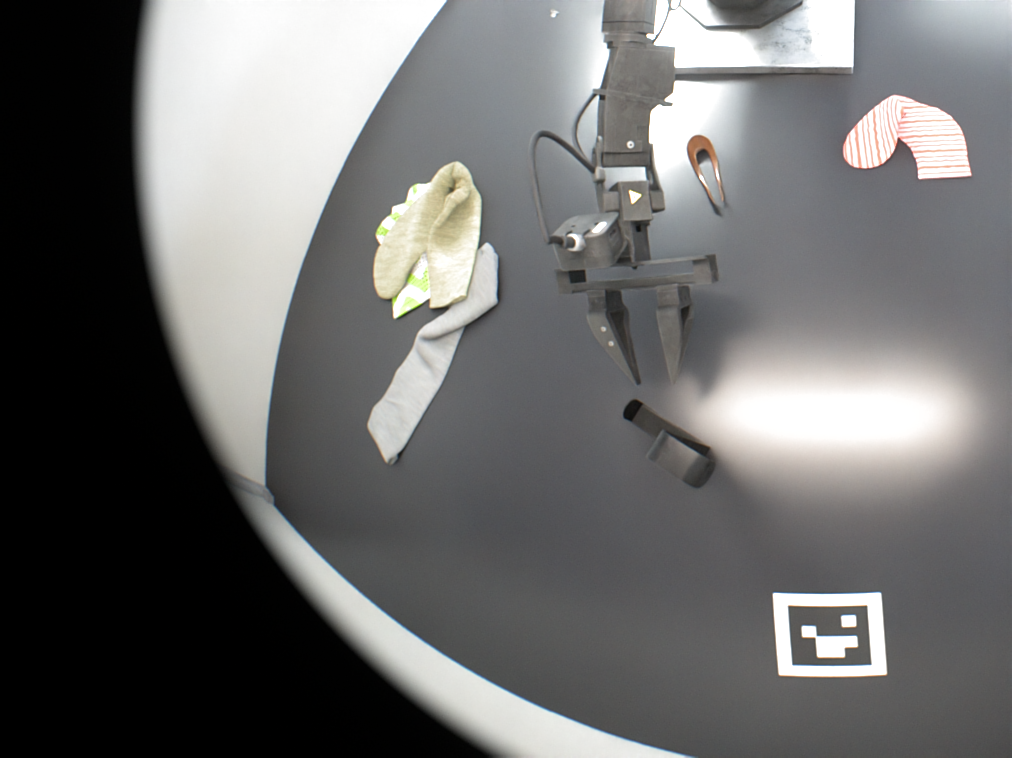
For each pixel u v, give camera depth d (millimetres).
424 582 214
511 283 492
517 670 180
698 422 420
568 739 114
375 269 454
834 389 451
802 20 775
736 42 741
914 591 318
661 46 439
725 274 526
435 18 833
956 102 696
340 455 275
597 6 831
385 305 437
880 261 543
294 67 440
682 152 629
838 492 384
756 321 494
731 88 703
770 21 769
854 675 254
